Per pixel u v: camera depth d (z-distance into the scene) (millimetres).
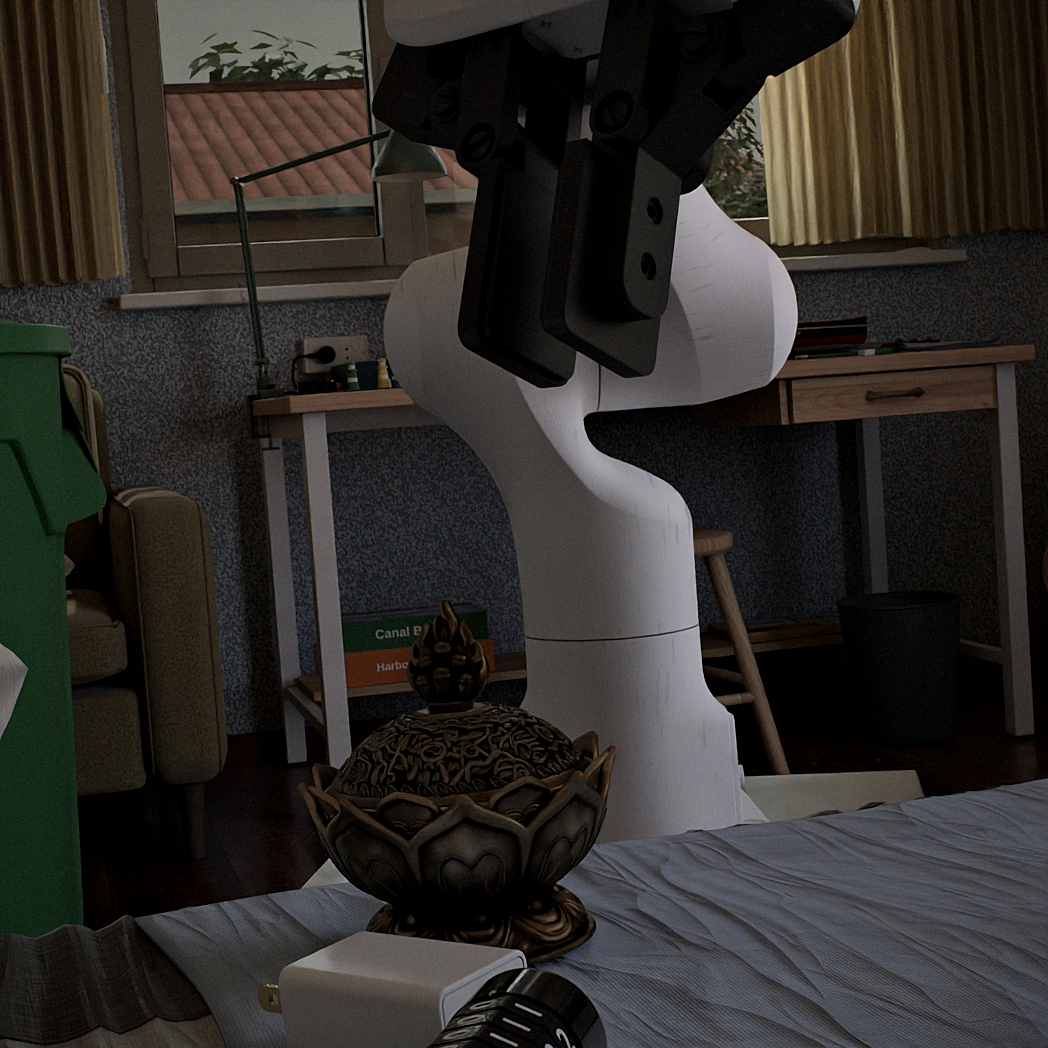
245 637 3832
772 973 468
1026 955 468
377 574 3896
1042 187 4200
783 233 4042
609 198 368
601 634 1119
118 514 3169
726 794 1146
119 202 3729
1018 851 567
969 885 534
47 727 2366
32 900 2321
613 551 1115
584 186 364
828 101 4032
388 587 3902
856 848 584
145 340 3755
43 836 2347
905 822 607
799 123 4017
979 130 4153
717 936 502
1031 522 4272
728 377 1131
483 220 377
